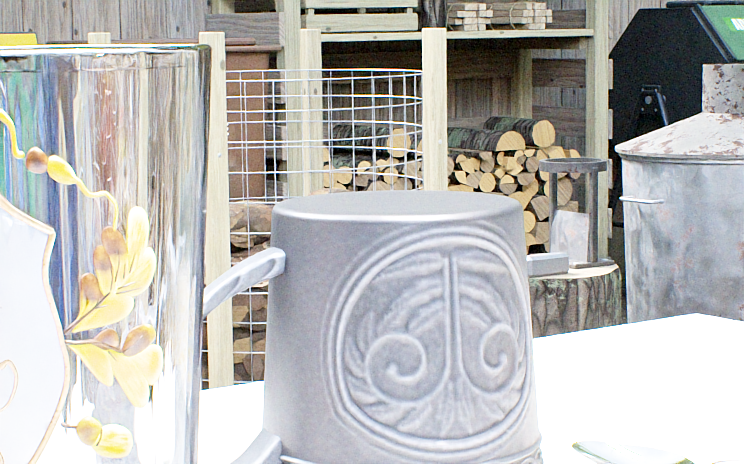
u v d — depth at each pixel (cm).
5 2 449.8
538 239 506.0
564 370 79.7
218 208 277.8
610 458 61.5
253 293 282.6
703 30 505.7
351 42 508.0
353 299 54.1
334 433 54.7
